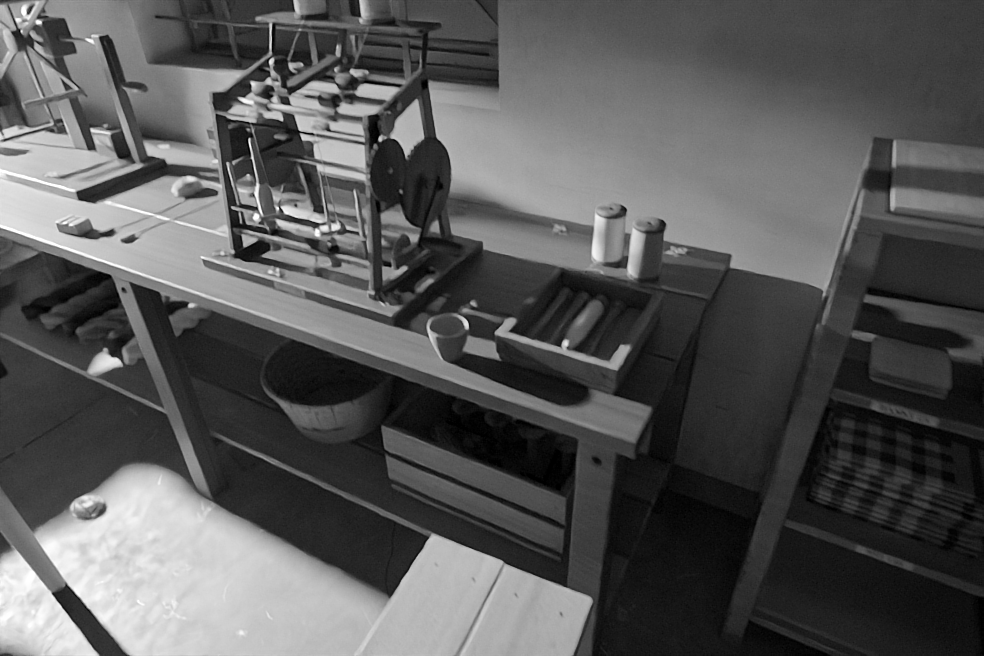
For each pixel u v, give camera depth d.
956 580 1.045
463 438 1.622
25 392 2.167
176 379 1.547
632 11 1.195
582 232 1.407
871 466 1.075
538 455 1.567
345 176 1.723
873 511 1.116
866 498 1.117
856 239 0.860
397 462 1.451
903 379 0.971
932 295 1.187
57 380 2.218
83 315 2.081
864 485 1.096
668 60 1.207
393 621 0.972
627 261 1.293
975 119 1.026
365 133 1.018
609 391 0.949
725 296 1.389
